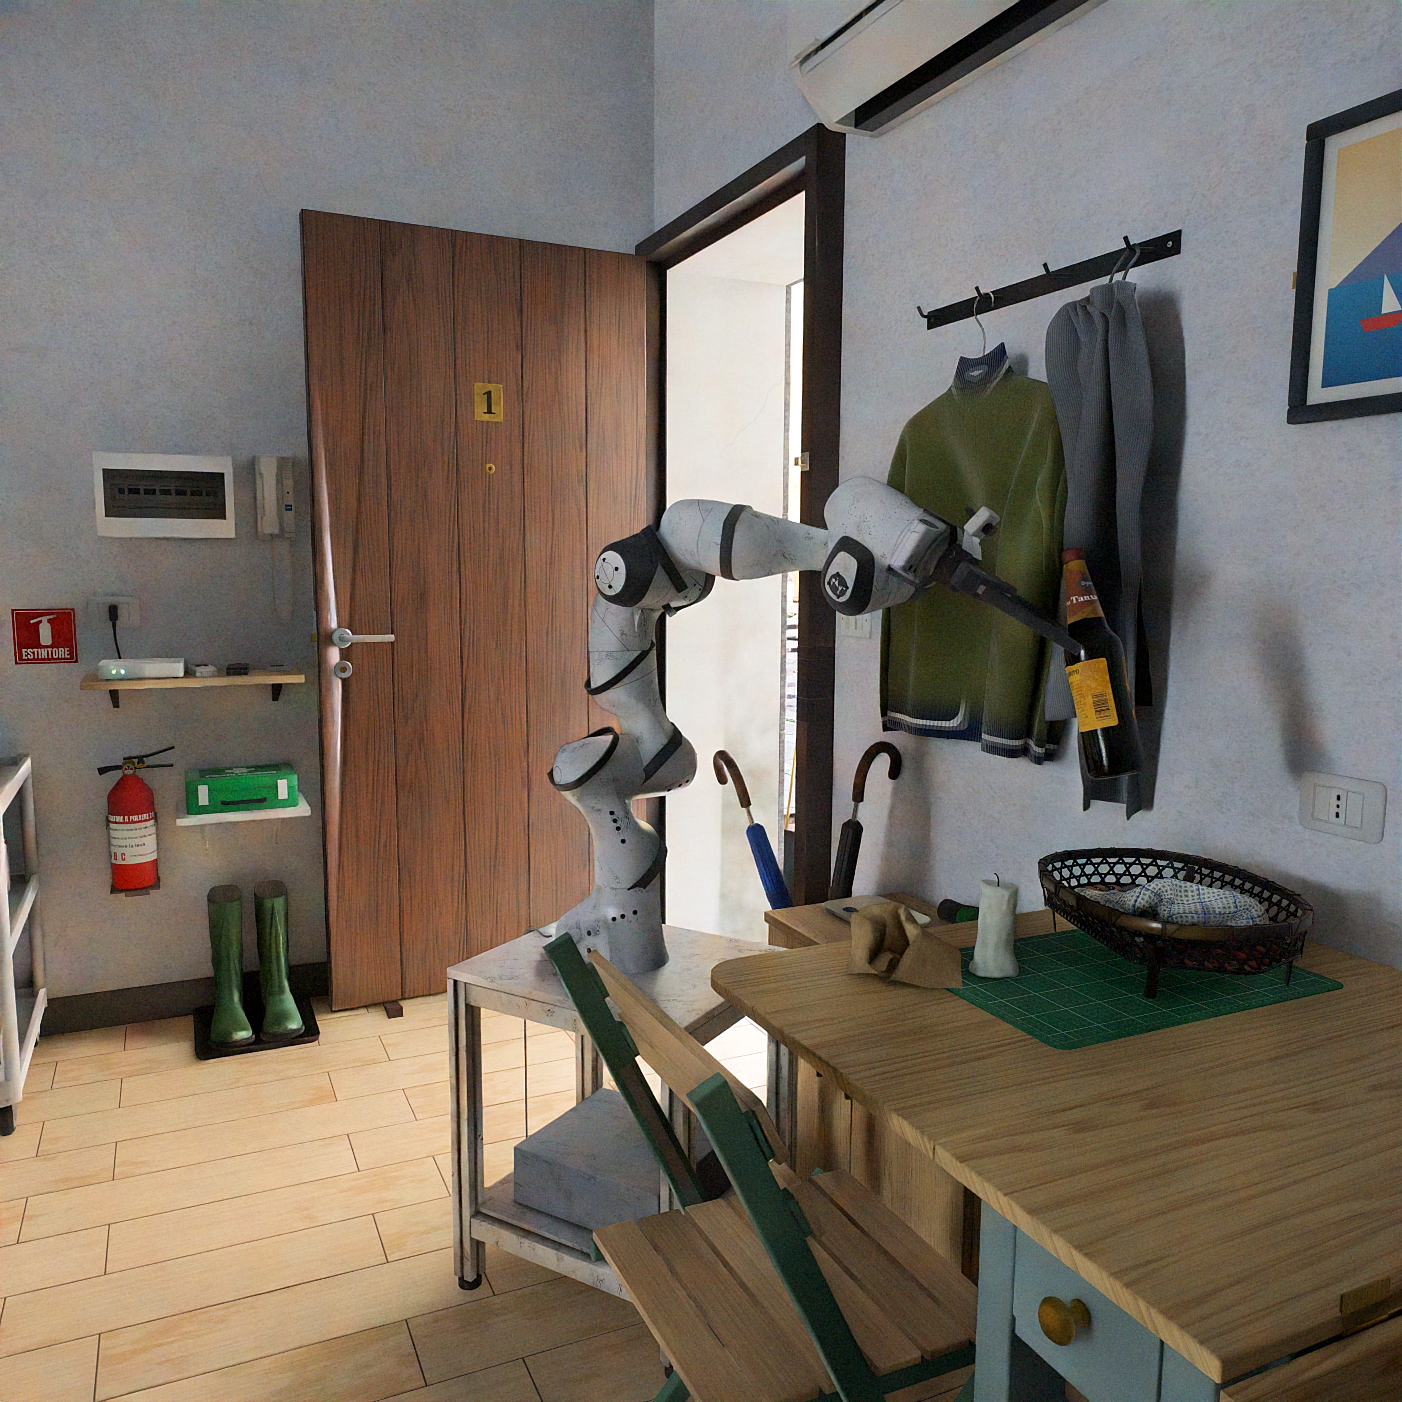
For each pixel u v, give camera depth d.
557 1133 1.988
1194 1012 1.283
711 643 3.564
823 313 2.498
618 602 1.749
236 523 3.042
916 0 1.917
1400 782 1.419
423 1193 2.252
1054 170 1.910
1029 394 1.902
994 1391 0.980
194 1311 1.894
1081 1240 0.850
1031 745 1.936
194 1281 1.973
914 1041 1.206
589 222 3.348
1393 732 1.425
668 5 3.266
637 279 3.291
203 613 3.033
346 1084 2.720
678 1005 1.738
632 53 3.344
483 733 3.238
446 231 3.034
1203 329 1.654
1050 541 1.837
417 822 3.181
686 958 1.945
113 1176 2.311
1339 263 1.451
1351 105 1.435
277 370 3.040
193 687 3.044
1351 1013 1.286
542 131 3.260
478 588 3.183
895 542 1.453
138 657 2.980
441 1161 2.373
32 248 2.778
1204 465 1.663
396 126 3.094
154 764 2.971
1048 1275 0.910
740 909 3.721
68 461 2.862
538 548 3.249
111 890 2.924
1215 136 1.619
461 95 3.156
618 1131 1.996
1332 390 1.468
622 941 1.868
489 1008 1.853
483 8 3.154
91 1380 1.734
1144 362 1.648
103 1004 3.033
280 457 3.046
